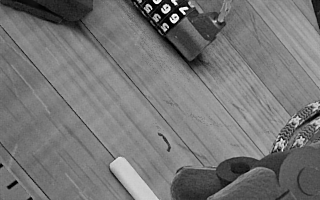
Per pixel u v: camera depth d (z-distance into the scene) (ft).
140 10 1.373
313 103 1.579
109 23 1.336
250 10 1.625
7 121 1.110
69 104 1.197
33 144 1.121
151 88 1.329
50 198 1.097
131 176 1.174
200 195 0.758
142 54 1.353
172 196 0.774
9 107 1.123
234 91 1.469
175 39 1.367
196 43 1.360
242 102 1.470
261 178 0.612
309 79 1.649
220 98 1.434
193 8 1.368
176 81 1.378
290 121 1.504
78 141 1.176
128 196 1.189
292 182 0.614
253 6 1.639
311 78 1.655
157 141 1.281
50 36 1.236
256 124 1.466
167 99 1.342
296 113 1.535
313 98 1.626
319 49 1.728
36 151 1.118
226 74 1.477
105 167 1.186
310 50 1.703
